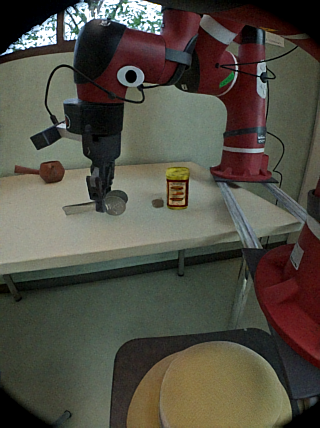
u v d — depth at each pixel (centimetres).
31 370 75.6
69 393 69.1
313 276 16.9
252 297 112.6
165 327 97.3
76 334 93.2
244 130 59.5
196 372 26.3
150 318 102.1
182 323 99.2
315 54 15.4
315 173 119.9
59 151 91.0
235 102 59.9
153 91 89.3
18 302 109.3
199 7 11.3
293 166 124.5
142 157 101.2
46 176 72.2
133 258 126.4
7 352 81.5
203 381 25.3
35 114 81.9
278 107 105.4
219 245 138.2
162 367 37.6
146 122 94.6
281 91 101.7
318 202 16.2
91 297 114.8
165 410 23.6
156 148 100.9
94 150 36.9
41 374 74.7
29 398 64.5
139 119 93.3
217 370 26.6
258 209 49.2
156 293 117.3
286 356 15.3
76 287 121.8
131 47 28.4
